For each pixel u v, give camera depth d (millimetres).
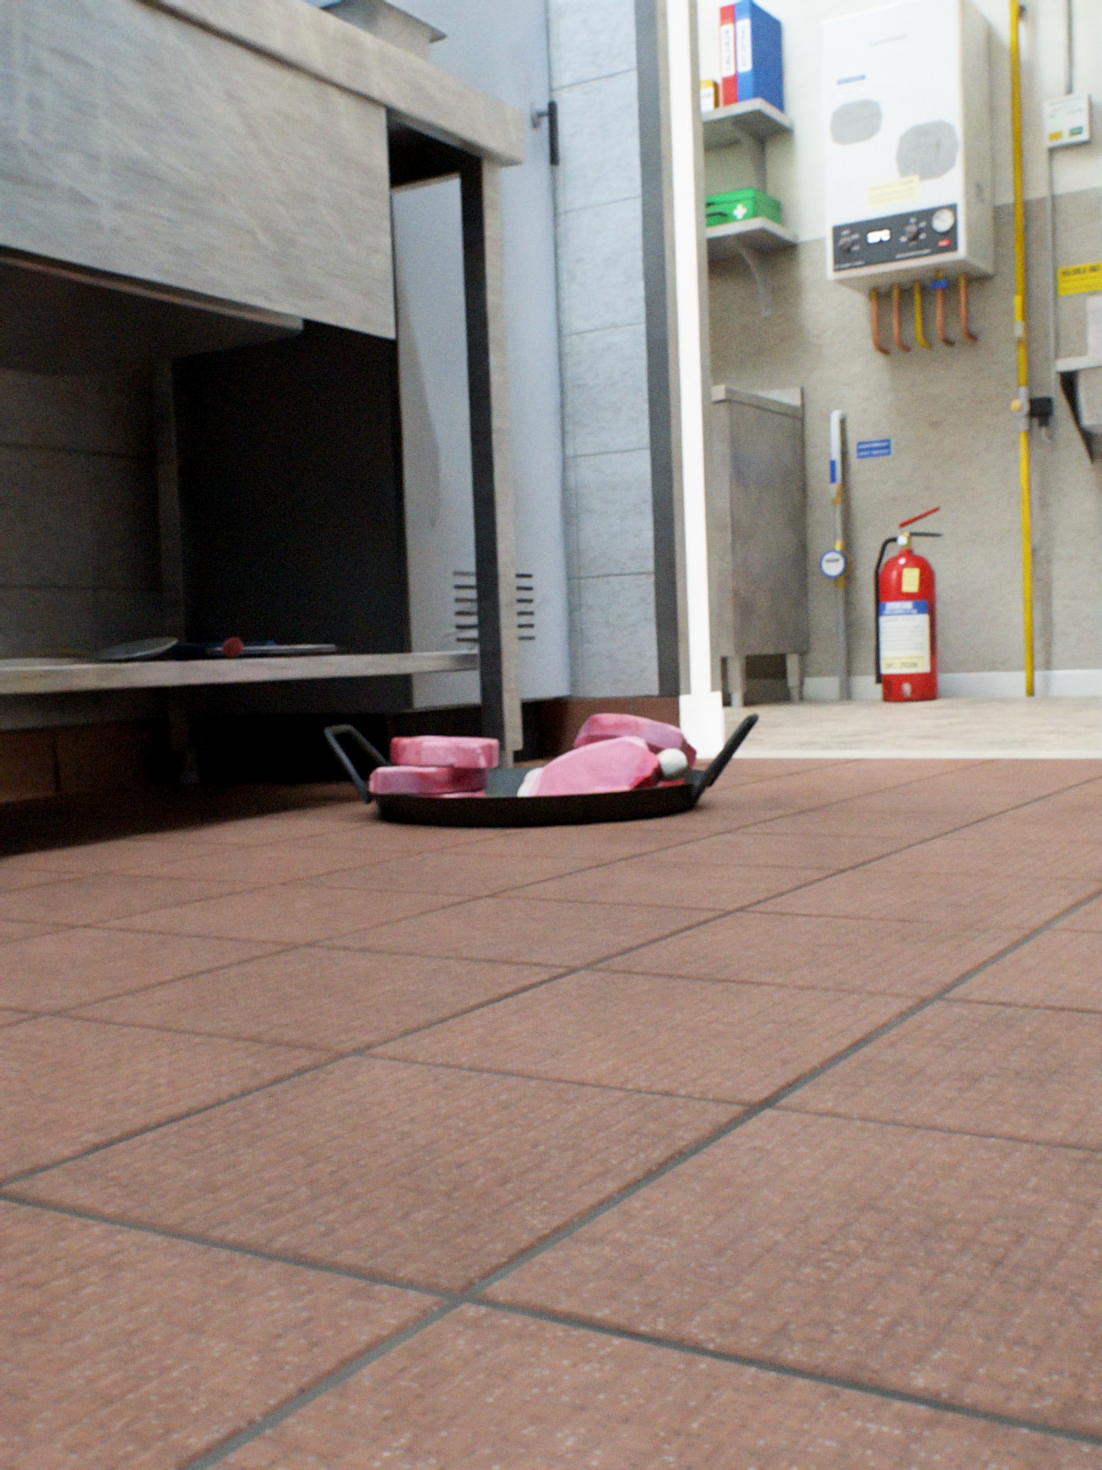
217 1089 676
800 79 4817
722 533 4452
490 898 1177
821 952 923
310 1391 396
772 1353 404
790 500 4792
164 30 1575
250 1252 491
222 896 1246
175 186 1586
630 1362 403
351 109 1823
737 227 4674
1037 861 1257
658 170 2554
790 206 4858
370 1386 395
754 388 4957
